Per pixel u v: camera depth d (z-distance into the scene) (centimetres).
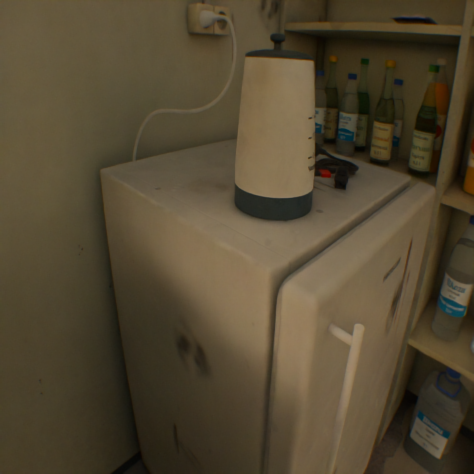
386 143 97.7
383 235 48.9
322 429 49.6
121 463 102.3
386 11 104.0
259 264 40.2
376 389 74.3
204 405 59.3
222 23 86.7
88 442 90.4
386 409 107.8
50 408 78.9
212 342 51.9
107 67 69.7
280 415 43.4
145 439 94.4
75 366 81.8
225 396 52.9
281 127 46.4
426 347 93.0
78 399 84.7
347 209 55.4
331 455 43.4
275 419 44.4
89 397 87.2
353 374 38.1
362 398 65.2
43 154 64.4
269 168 48.1
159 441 84.7
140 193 59.3
